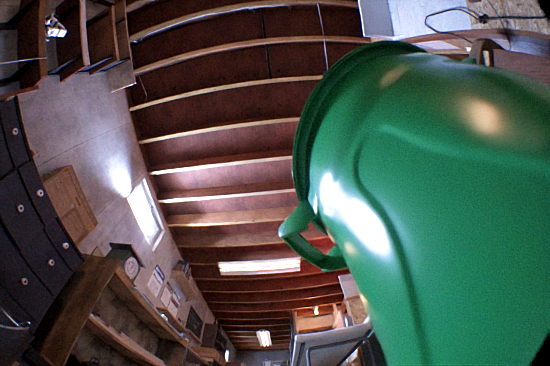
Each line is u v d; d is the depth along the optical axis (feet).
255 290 10.638
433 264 0.312
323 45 5.866
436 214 0.345
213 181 8.440
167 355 4.406
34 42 1.594
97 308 3.058
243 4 4.806
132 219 6.203
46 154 2.996
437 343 0.206
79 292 2.419
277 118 6.559
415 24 2.758
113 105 5.474
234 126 6.614
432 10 2.027
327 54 5.999
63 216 2.795
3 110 1.254
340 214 0.869
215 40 5.999
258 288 10.743
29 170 1.792
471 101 0.293
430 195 0.378
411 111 0.511
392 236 0.479
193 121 7.350
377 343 2.899
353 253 0.728
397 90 0.622
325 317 11.927
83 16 2.434
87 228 3.409
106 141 5.194
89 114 4.415
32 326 1.176
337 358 4.029
